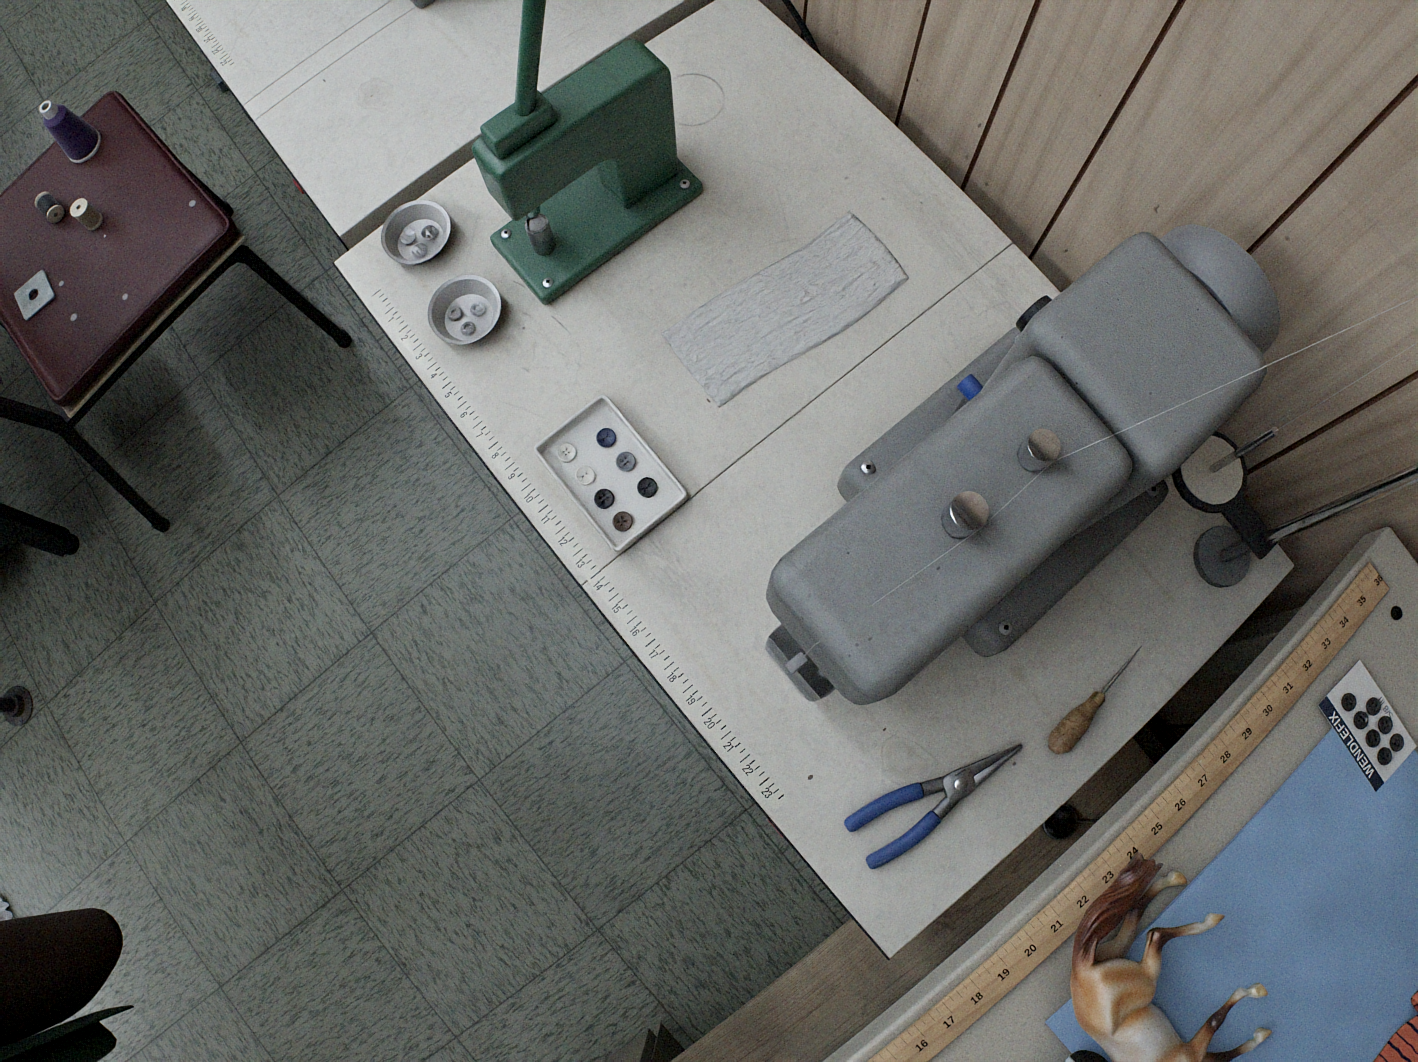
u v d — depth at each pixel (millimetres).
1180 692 1352
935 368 890
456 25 973
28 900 1498
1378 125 516
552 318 900
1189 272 591
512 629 1604
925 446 567
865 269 909
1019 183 900
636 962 1496
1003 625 779
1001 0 734
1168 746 1512
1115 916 617
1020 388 570
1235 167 650
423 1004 1478
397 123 947
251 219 1764
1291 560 912
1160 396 569
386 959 1493
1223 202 686
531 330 898
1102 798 1351
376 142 942
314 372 1697
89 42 1874
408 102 952
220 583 1619
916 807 811
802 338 894
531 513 863
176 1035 1456
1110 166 772
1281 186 623
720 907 1514
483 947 1499
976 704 829
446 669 1590
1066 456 561
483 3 979
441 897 1515
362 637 1601
